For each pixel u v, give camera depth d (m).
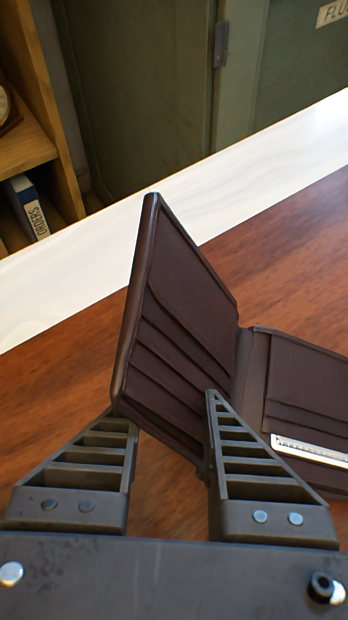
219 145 0.696
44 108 0.846
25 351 0.370
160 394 0.190
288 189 0.445
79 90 1.100
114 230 0.425
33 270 0.406
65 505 0.146
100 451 0.170
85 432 0.178
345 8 0.642
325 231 0.421
